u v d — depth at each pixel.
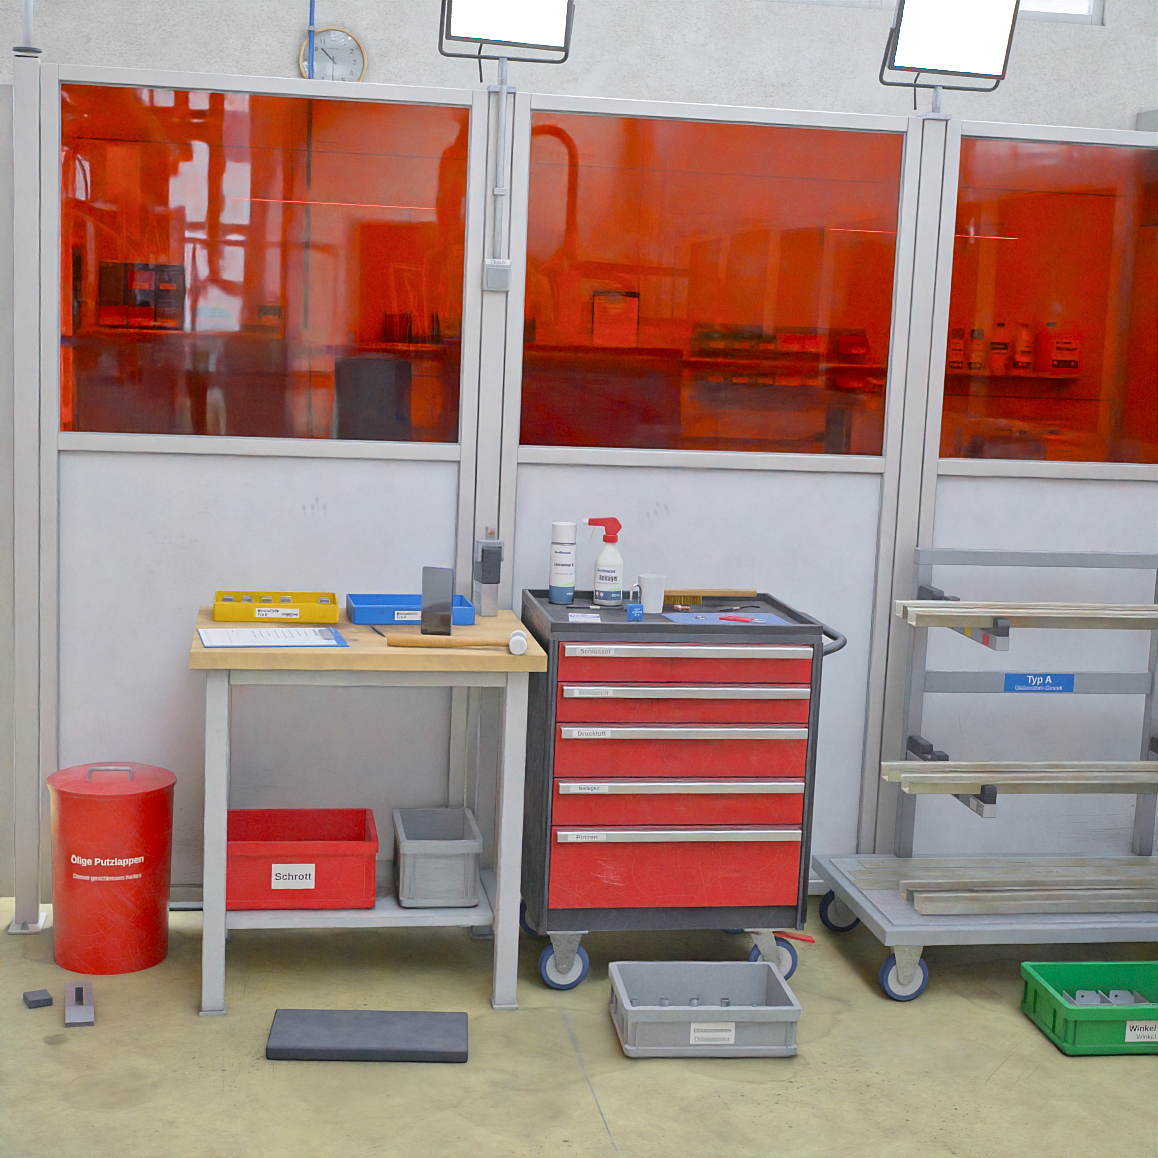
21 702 4.697
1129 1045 4.238
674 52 8.611
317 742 4.856
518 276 4.744
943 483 5.035
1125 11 8.938
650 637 4.353
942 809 5.177
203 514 4.720
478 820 4.801
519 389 4.790
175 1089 3.851
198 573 4.740
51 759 4.730
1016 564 4.958
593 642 4.334
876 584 5.037
